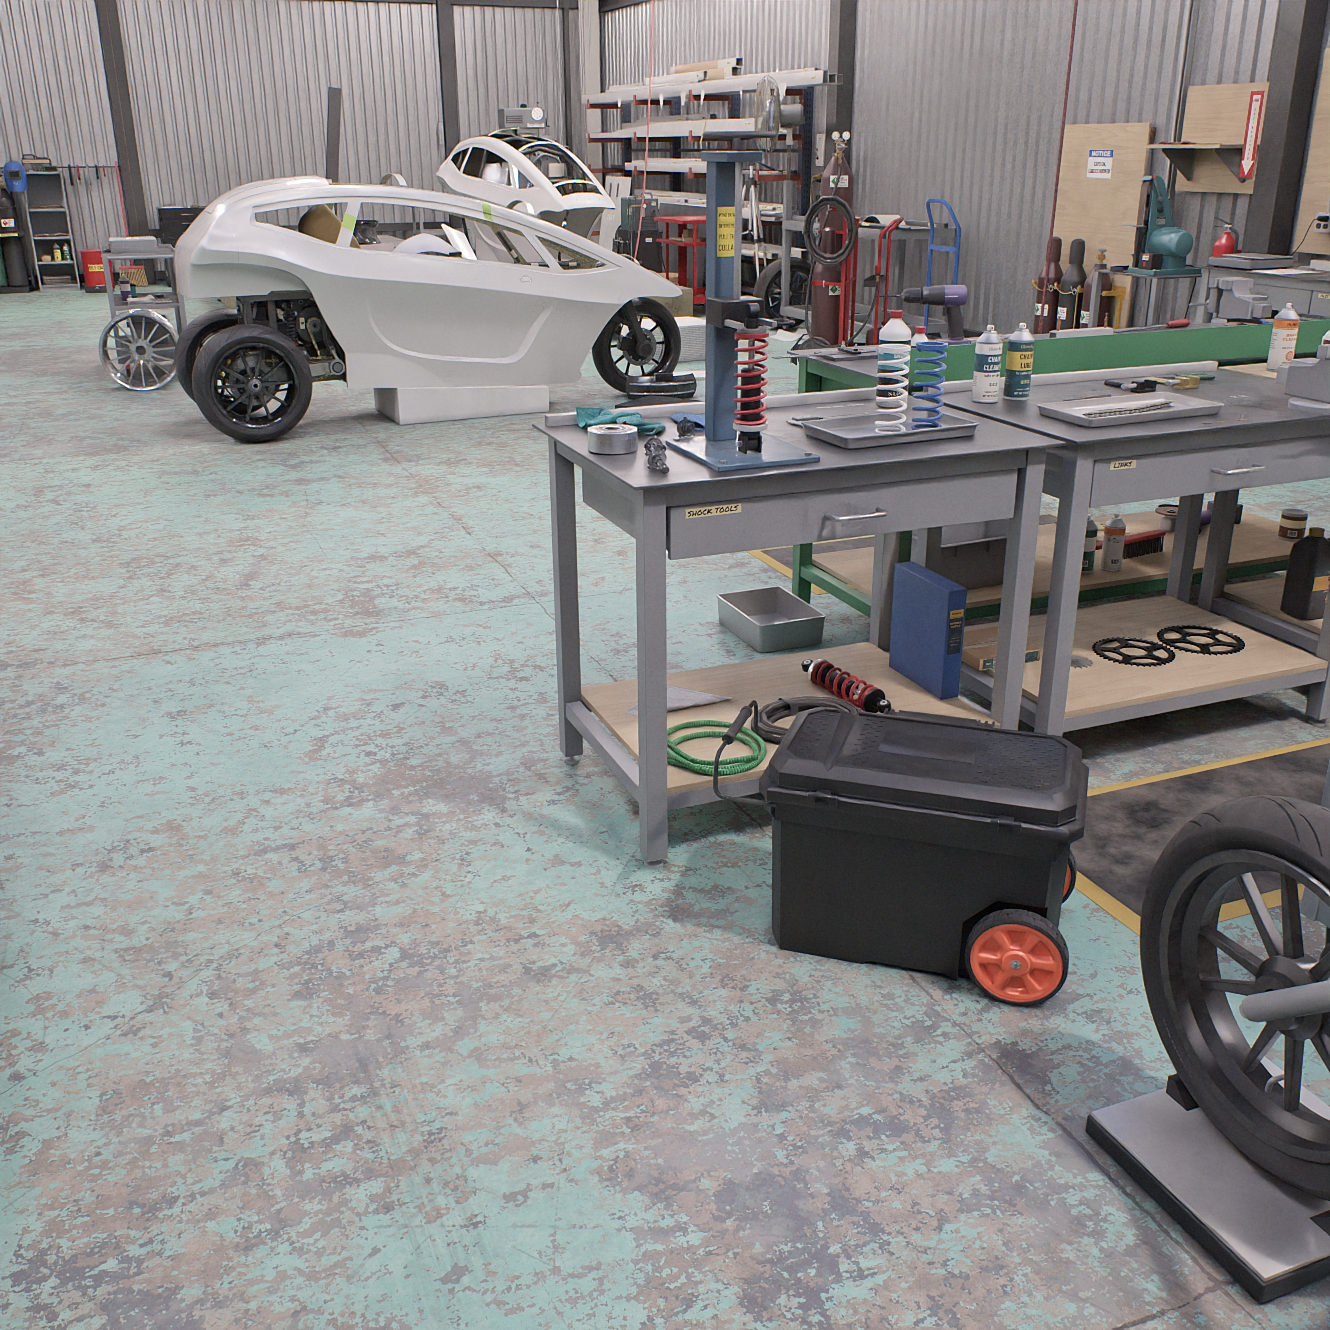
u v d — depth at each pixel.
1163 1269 1.923
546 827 3.179
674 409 3.298
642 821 2.966
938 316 10.912
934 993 2.551
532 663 4.187
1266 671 3.559
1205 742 3.611
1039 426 3.157
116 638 4.419
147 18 15.021
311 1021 2.479
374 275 7.308
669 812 3.248
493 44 16.516
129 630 4.492
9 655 4.276
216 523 5.764
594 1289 1.895
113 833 3.162
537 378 8.130
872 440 2.937
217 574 5.076
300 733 3.696
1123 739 3.632
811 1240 1.977
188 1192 2.074
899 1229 1.997
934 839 2.470
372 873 2.982
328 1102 2.268
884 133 11.262
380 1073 2.339
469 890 2.912
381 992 2.562
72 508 6.016
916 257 11.085
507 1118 2.229
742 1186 2.081
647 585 2.737
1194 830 2.032
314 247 7.167
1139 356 3.992
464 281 7.551
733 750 3.111
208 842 3.119
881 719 2.734
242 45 15.453
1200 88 7.938
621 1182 2.090
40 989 2.577
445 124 16.520
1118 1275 1.913
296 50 15.684
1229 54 7.789
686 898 2.877
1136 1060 2.361
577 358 8.222
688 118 13.923
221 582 4.982
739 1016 2.486
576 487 6.339
